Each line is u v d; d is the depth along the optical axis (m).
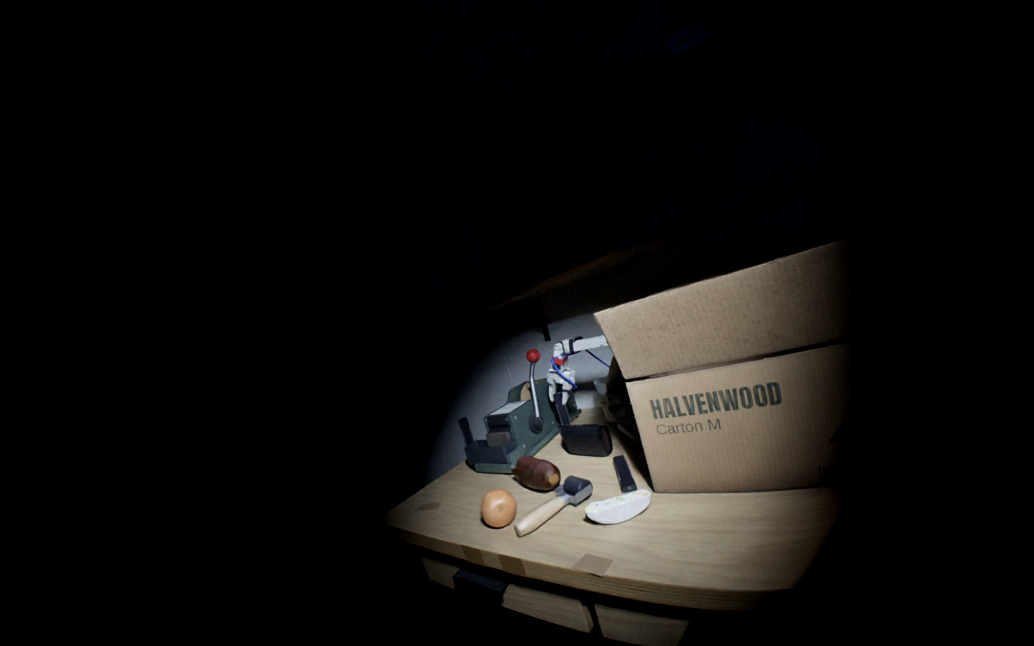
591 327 1.148
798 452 0.414
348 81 1.370
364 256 1.876
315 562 1.639
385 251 1.751
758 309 0.401
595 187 1.046
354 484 1.966
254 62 1.054
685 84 0.734
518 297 1.048
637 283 1.029
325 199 2.031
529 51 1.071
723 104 0.785
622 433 0.874
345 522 1.868
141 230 1.104
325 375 1.986
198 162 1.323
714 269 0.892
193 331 1.463
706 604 0.334
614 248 0.833
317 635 1.513
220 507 1.384
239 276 1.649
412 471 2.005
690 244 0.917
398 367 1.879
